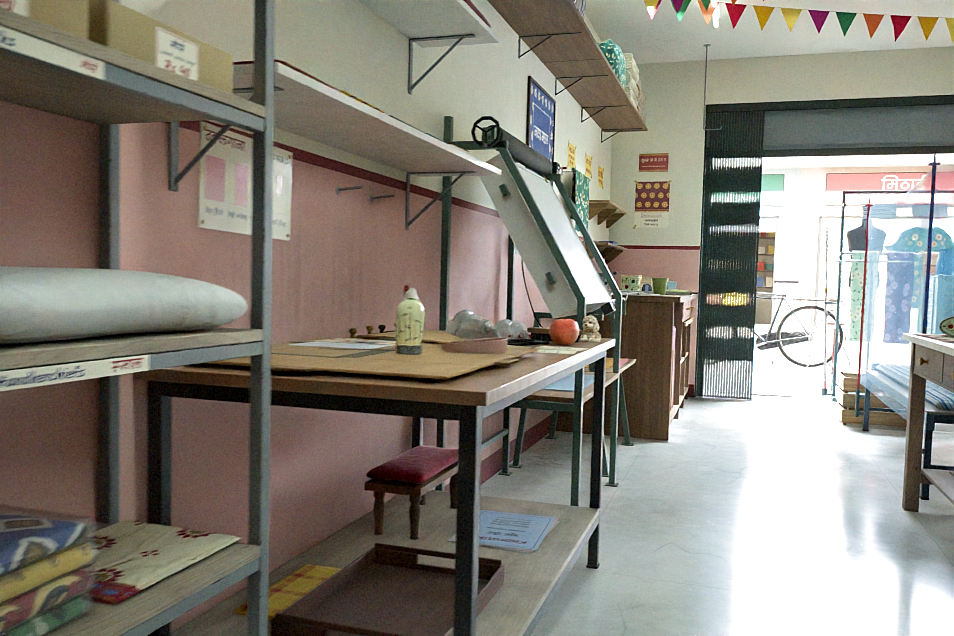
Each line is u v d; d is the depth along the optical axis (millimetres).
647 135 6706
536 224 2910
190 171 1655
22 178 1271
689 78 6582
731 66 6478
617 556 2755
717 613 2298
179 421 1656
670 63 6623
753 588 2496
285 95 1588
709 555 2790
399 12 2417
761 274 19779
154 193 1557
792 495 3625
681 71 6599
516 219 2933
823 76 6272
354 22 2310
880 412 5440
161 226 1580
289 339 2048
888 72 6131
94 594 1108
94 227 1417
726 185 6559
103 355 991
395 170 2623
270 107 1314
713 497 3555
